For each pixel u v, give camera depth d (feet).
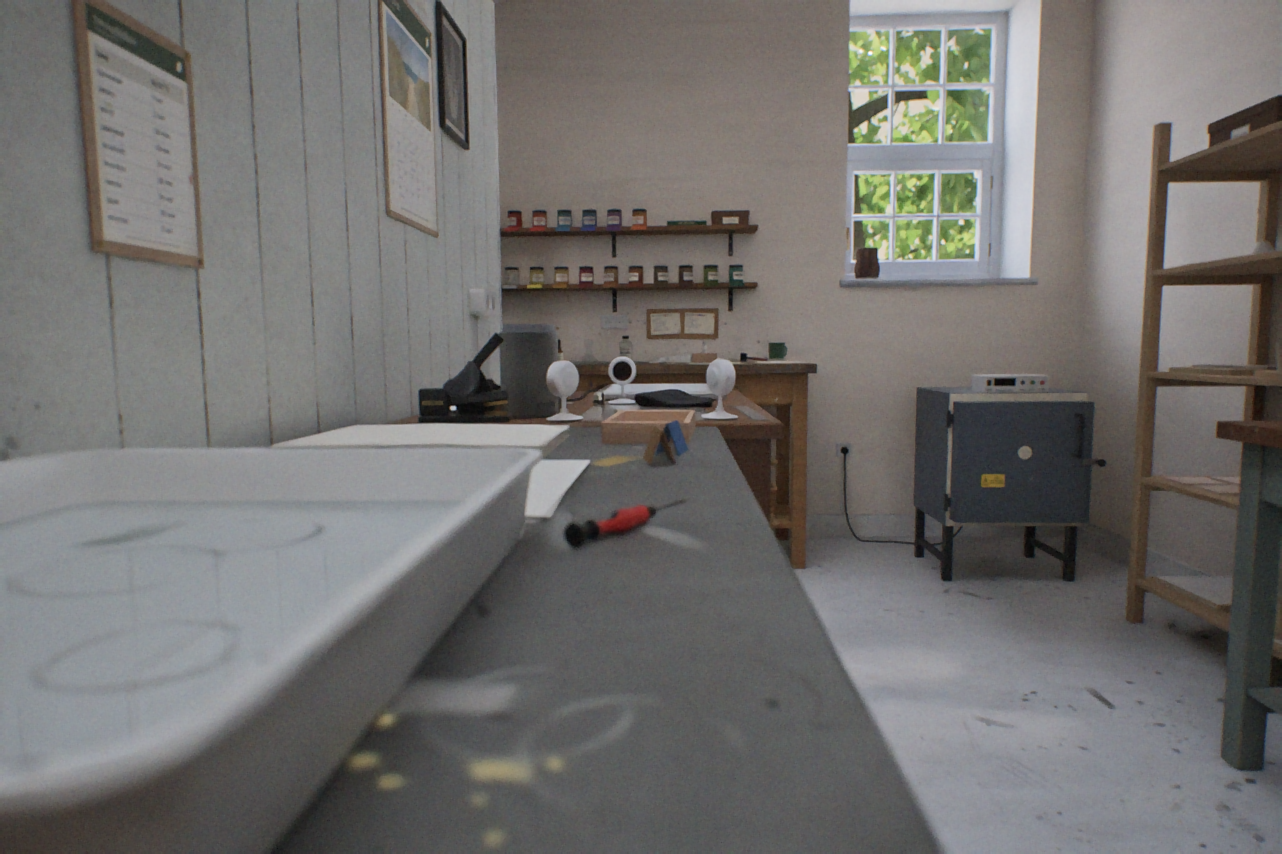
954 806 5.598
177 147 2.799
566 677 1.063
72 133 2.328
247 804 0.619
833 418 13.288
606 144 12.952
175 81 2.790
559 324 13.278
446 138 6.189
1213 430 9.764
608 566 1.595
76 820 0.477
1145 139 11.142
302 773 0.720
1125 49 11.624
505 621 1.281
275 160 3.519
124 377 2.545
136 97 2.586
